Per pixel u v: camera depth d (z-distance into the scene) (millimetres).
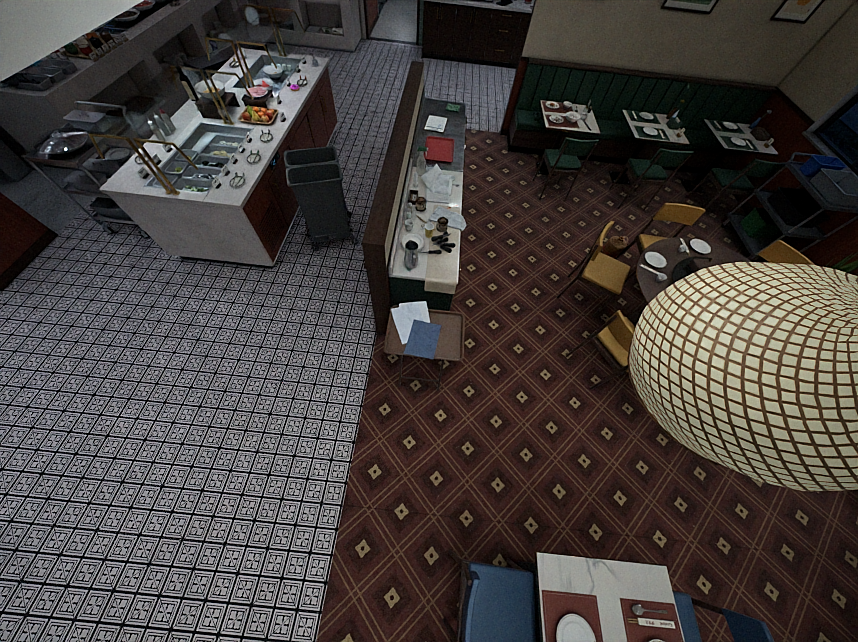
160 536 2098
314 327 2987
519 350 3001
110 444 2362
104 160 3057
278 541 2125
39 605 1891
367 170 4292
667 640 1431
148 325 2887
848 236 3249
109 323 2872
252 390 2640
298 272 3313
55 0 333
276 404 2593
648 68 4083
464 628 1376
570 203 4205
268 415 2544
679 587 2136
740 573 2199
